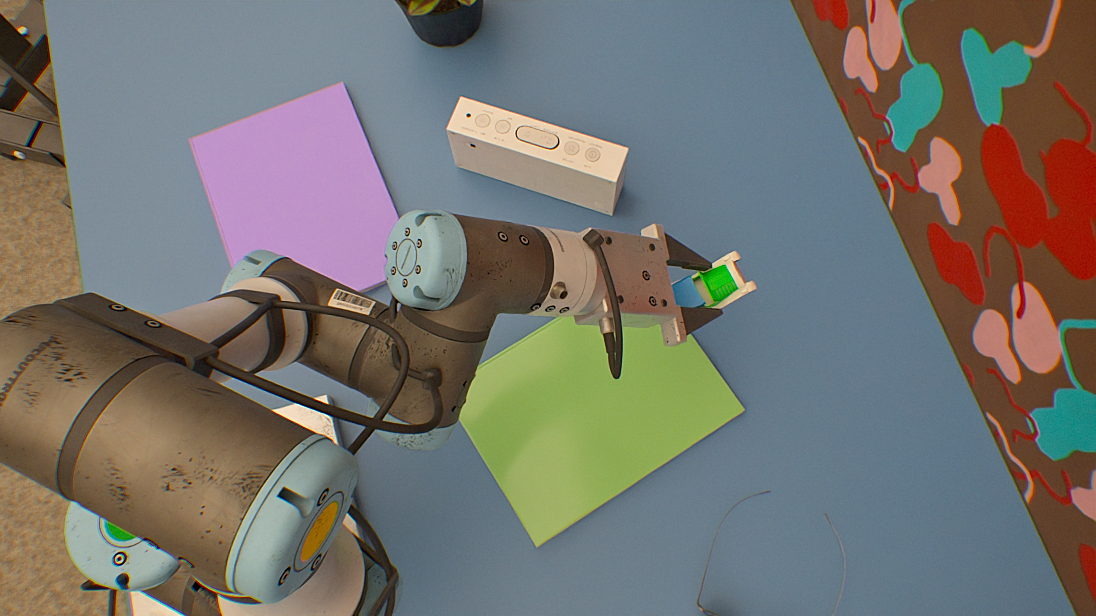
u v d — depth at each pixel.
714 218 0.866
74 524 0.564
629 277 0.649
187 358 0.404
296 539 0.359
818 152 0.887
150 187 0.885
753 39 0.931
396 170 0.888
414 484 0.788
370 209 0.863
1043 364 0.692
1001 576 0.757
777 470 0.788
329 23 0.944
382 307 0.590
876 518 0.773
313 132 0.891
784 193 0.874
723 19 0.939
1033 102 0.616
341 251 0.849
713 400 0.798
